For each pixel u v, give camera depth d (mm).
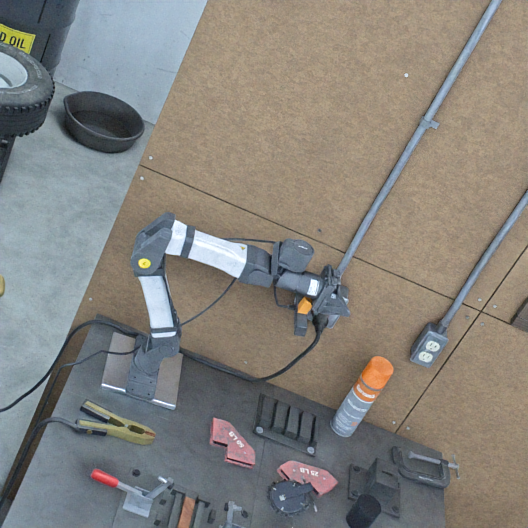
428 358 2489
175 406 2360
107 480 2057
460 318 2479
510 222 2303
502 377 2563
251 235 2407
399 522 2390
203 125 2266
